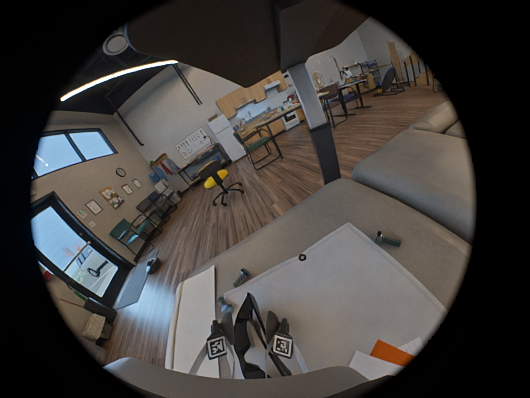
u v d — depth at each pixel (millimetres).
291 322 140
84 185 1665
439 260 83
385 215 177
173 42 83
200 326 184
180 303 245
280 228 288
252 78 348
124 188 2711
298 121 4175
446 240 88
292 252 225
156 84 3069
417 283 88
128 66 2235
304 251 214
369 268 139
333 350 92
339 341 97
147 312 977
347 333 99
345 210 231
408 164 208
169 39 75
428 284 78
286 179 1648
